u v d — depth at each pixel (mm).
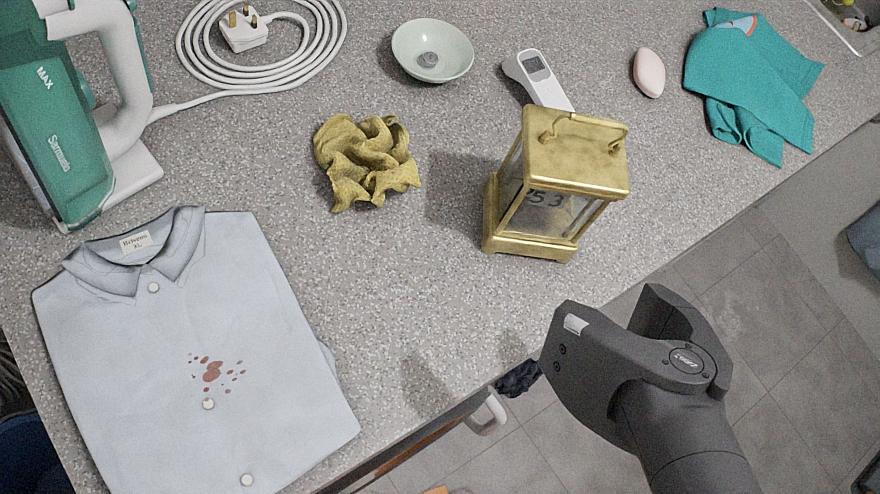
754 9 1047
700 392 440
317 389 601
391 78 805
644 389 443
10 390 1184
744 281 1936
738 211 836
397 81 805
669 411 429
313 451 577
